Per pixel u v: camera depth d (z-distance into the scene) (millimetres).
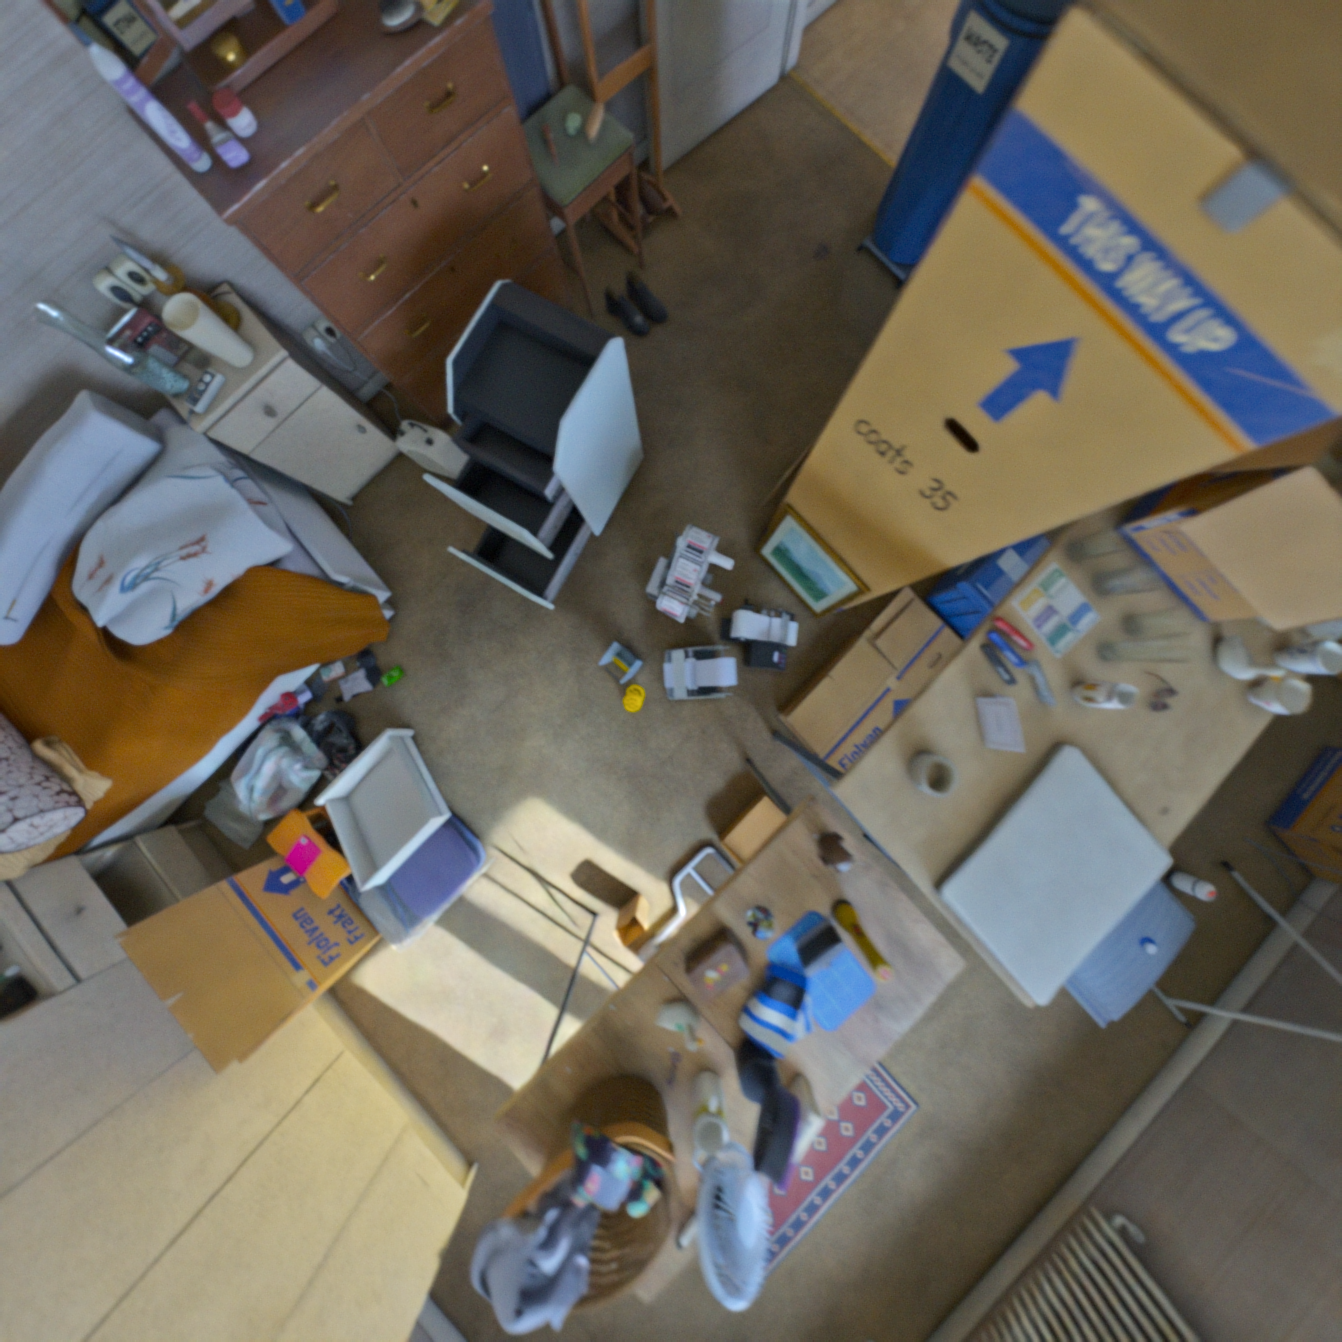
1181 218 336
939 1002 1517
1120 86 313
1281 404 363
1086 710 842
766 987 809
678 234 1740
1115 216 364
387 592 1481
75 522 1011
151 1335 800
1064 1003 1517
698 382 1689
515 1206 645
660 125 1500
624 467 1464
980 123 1191
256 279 1176
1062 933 782
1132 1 291
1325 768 1541
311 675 1597
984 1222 1460
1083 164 357
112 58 665
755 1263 664
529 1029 1506
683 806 1568
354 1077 1357
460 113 971
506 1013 1510
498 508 1263
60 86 767
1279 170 286
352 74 835
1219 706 844
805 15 1782
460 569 1630
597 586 1626
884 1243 1454
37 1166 833
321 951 1269
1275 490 618
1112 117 327
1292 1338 1000
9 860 1020
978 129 1205
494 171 1112
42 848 1095
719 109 1708
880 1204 1464
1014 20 990
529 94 1260
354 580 1336
